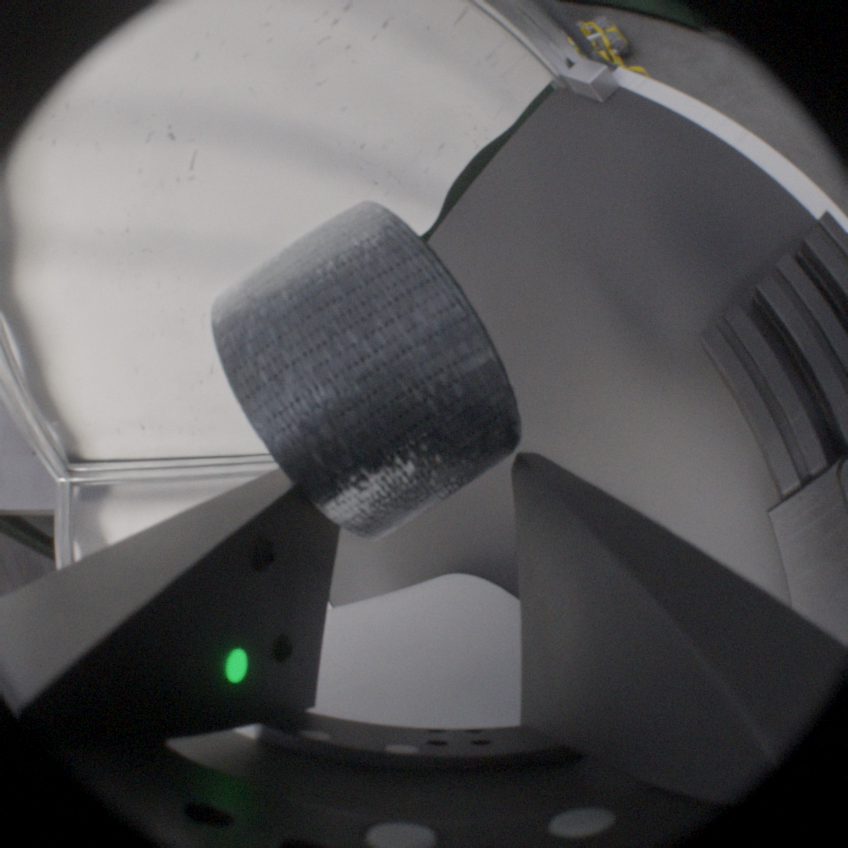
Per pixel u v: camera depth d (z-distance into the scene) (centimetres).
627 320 23.1
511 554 32.8
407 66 19.9
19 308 18.4
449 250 38.7
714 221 15.4
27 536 92.9
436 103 25.4
